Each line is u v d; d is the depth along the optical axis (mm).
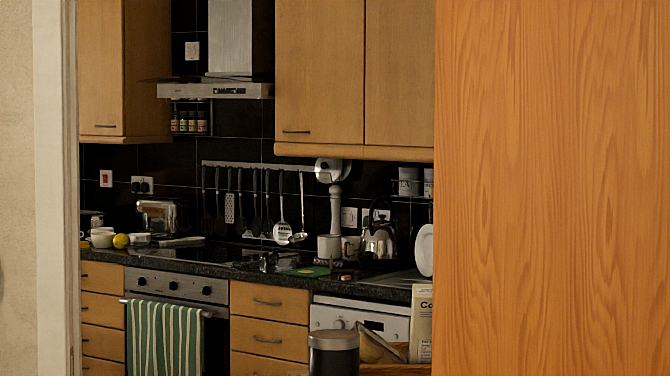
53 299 2354
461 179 2273
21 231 2356
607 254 2001
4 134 2340
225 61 4838
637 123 1939
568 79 2051
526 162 2138
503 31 2168
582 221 2041
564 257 2077
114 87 5148
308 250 4924
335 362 2627
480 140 2227
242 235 5149
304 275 4238
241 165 5123
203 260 4602
